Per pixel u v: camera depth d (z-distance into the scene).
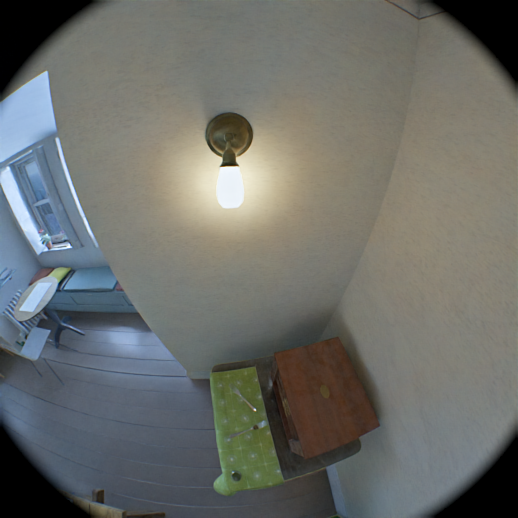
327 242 0.705
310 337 1.236
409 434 0.396
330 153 0.488
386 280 0.629
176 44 0.250
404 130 0.436
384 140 0.465
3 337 0.961
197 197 0.524
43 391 0.988
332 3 0.200
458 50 0.152
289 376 0.695
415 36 0.227
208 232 0.607
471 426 0.203
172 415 1.227
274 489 0.812
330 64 0.321
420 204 0.446
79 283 1.692
